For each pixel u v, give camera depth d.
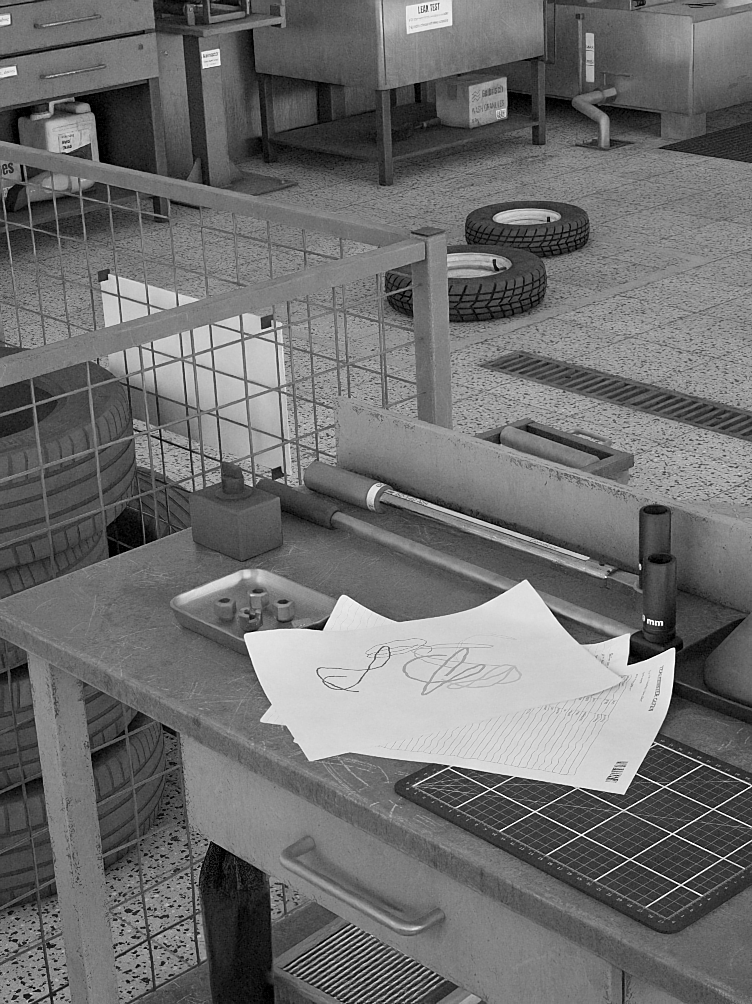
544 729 1.672
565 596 1.927
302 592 1.927
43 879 2.965
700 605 1.894
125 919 2.944
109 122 7.080
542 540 2.050
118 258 6.540
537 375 5.217
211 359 2.982
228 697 1.762
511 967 1.538
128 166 7.073
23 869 2.940
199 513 2.068
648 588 1.754
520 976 1.533
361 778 1.618
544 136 7.885
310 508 2.113
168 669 1.819
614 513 1.960
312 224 2.668
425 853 1.540
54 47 6.490
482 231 6.317
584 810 1.550
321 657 1.817
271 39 7.563
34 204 6.807
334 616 1.864
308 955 2.249
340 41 7.277
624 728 1.668
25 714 2.884
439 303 2.543
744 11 7.831
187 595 1.926
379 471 2.215
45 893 2.979
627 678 1.747
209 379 3.002
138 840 2.431
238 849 1.789
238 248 6.589
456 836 1.529
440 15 7.303
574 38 8.087
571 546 2.020
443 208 6.976
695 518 1.881
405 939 1.634
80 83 6.574
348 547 2.064
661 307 5.735
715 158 7.516
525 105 8.665
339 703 1.738
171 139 7.652
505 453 2.053
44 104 6.970
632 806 1.553
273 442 2.928
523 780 1.598
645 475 4.513
